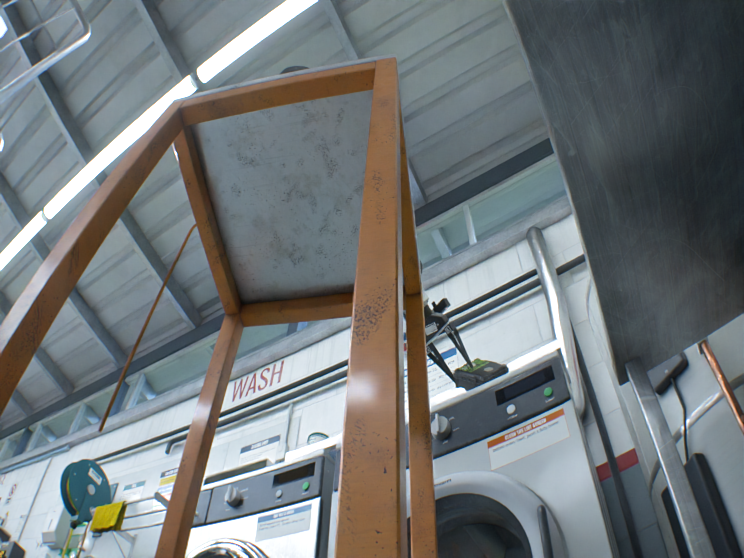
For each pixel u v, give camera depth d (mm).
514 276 2578
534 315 2317
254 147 796
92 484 2717
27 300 380
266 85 733
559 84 701
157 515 2541
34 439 4394
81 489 2613
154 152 646
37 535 2926
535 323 2279
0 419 5219
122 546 2459
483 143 3559
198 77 2941
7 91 885
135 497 2751
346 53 3129
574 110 718
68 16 3046
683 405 1035
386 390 271
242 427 2794
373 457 238
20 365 346
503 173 3364
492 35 3226
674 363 1104
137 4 2923
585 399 1852
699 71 687
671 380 1104
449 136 3565
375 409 262
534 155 3322
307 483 1321
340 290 919
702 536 623
